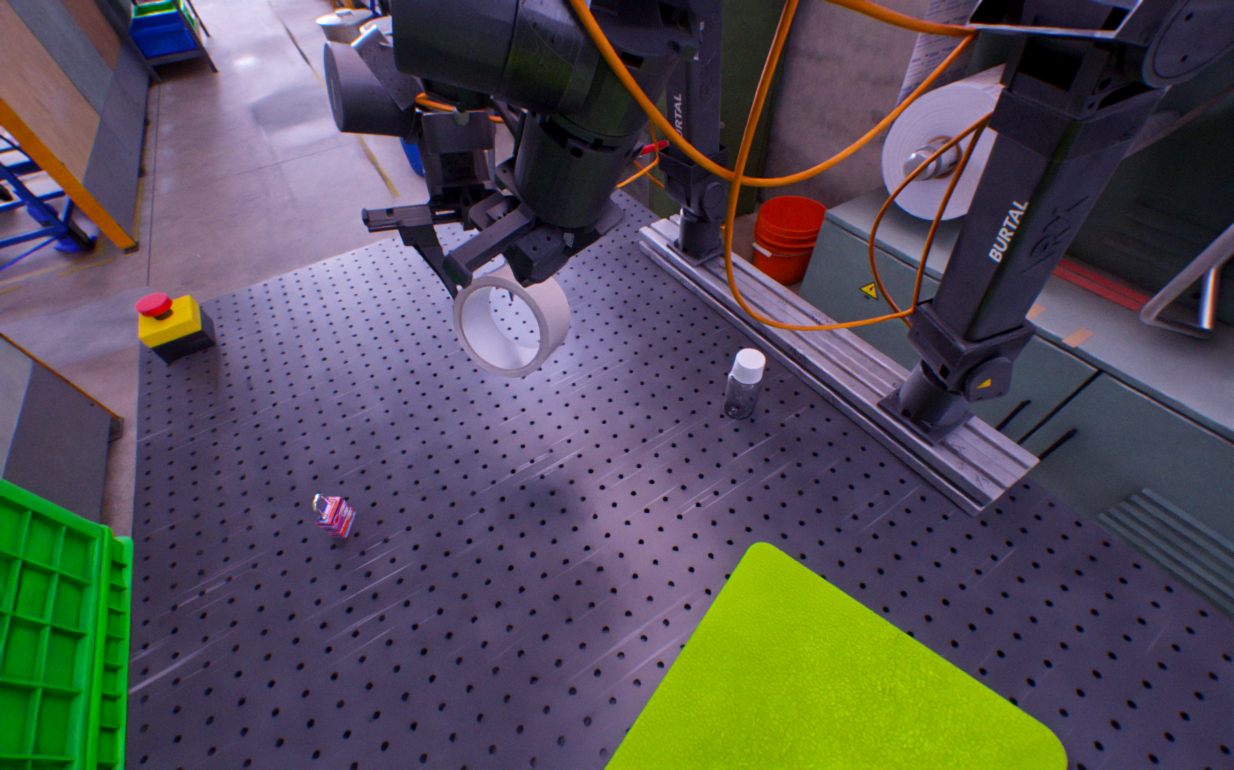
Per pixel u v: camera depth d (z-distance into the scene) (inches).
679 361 25.53
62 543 24.78
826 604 17.25
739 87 69.69
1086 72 9.39
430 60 6.99
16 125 75.71
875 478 20.49
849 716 15.10
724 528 19.44
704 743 14.87
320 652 17.29
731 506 20.04
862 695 15.44
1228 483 33.87
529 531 19.82
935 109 40.49
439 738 15.44
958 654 16.14
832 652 16.27
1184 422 34.49
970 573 17.79
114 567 27.40
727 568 18.40
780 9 64.92
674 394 24.09
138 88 143.96
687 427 22.75
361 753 15.30
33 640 21.42
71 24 116.66
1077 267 44.35
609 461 22.08
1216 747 14.23
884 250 49.29
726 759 14.59
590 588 18.21
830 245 54.20
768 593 17.61
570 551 19.18
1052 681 15.51
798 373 24.15
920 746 14.53
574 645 16.97
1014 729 14.67
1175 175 37.65
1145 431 36.68
